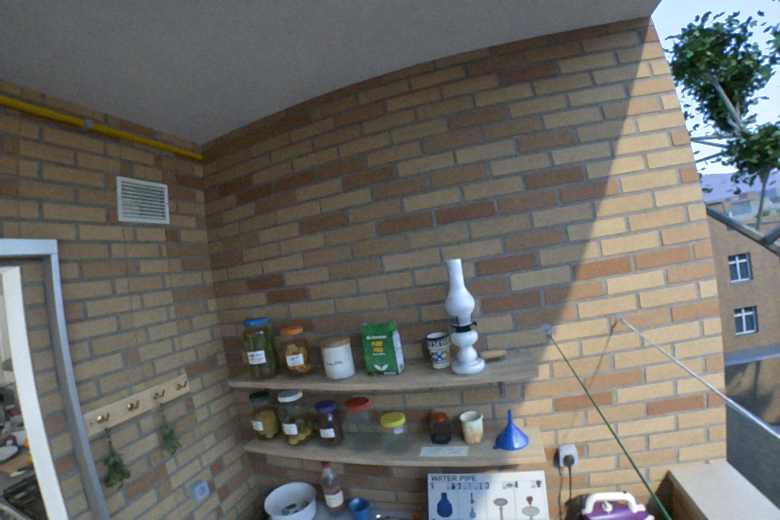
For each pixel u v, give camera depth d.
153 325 1.131
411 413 1.212
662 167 0.958
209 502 1.156
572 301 1.053
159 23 0.711
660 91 0.949
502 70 1.108
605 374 1.015
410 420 1.212
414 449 1.082
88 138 0.952
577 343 1.044
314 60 1.060
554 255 1.068
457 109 1.156
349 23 0.901
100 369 0.894
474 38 1.060
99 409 0.850
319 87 1.250
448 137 1.166
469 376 0.971
